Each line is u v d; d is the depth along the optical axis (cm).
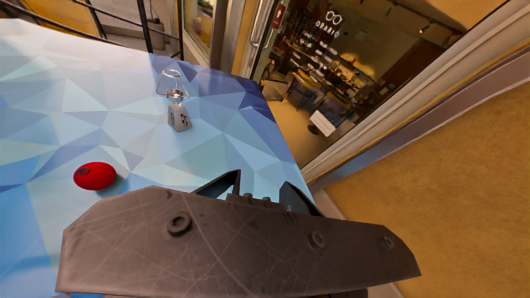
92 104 30.7
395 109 42.6
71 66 34.0
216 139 42.6
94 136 26.9
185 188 29.8
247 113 59.4
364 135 52.8
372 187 47.9
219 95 58.6
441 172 31.9
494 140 23.5
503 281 27.2
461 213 30.2
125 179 25.3
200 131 41.7
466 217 29.5
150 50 62.4
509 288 26.9
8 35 31.1
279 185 42.5
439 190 33.0
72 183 20.7
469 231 29.5
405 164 38.2
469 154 26.9
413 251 41.5
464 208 29.5
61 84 29.6
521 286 25.8
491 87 18.8
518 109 20.8
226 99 59.0
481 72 22.5
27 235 15.4
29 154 19.9
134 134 31.6
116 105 33.7
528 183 22.0
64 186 20.0
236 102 61.1
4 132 20.1
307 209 7.4
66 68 32.8
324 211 66.3
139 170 27.5
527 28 21.9
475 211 28.0
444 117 24.6
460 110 22.4
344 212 60.4
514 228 24.3
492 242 26.9
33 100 24.8
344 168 46.5
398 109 41.9
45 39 35.4
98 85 34.6
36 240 15.5
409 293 45.2
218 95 58.2
